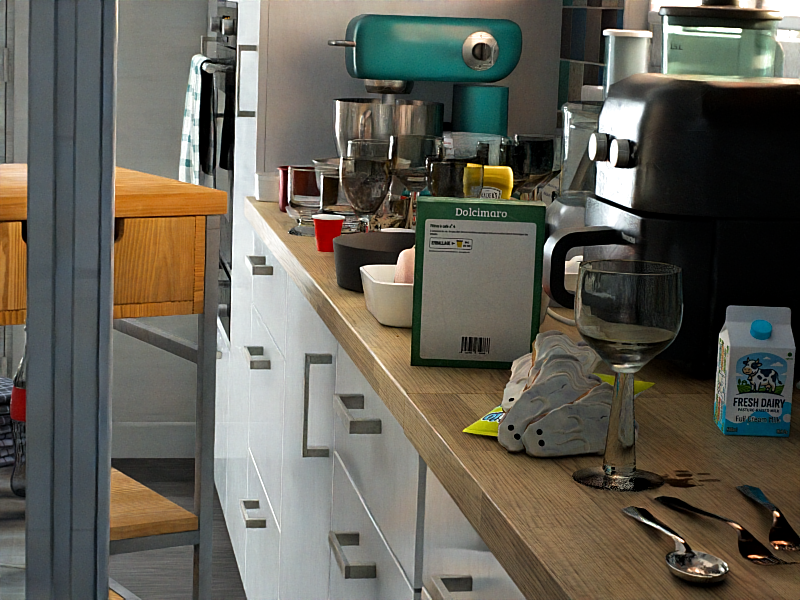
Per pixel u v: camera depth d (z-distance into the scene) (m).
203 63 4.186
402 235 2.591
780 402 1.669
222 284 4.289
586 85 3.225
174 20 4.987
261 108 3.551
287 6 3.526
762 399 1.669
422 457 1.708
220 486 4.346
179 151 5.047
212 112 4.209
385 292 2.152
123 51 4.977
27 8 4.904
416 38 3.364
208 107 4.325
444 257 1.924
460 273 1.926
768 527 1.374
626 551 1.299
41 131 1.002
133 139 5.020
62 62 1.007
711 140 1.872
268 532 3.256
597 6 3.372
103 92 1.004
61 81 1.008
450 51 3.386
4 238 2.640
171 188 2.838
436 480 1.744
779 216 1.896
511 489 1.456
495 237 1.920
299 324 2.832
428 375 1.896
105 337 1.026
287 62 3.543
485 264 1.924
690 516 1.397
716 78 1.994
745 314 1.686
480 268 1.924
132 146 5.023
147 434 5.147
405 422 1.798
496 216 1.916
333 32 3.549
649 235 1.891
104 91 1.004
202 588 2.904
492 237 1.920
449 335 1.936
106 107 1.006
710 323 1.906
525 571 1.313
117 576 4.093
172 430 5.157
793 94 1.898
